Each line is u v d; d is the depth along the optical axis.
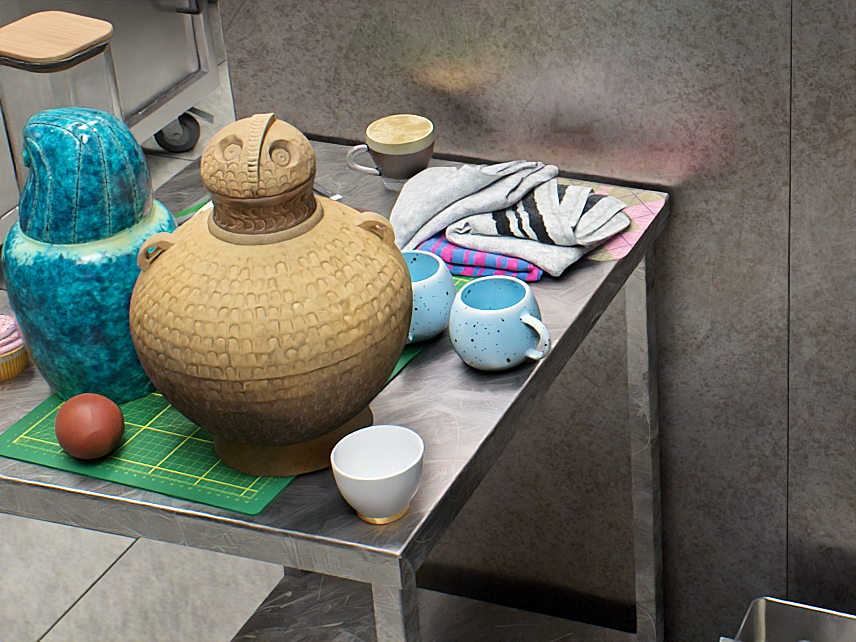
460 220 2.105
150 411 1.859
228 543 1.722
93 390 1.848
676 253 2.314
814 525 2.438
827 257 2.247
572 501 2.551
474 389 1.889
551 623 2.598
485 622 2.602
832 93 2.145
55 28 1.944
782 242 2.258
